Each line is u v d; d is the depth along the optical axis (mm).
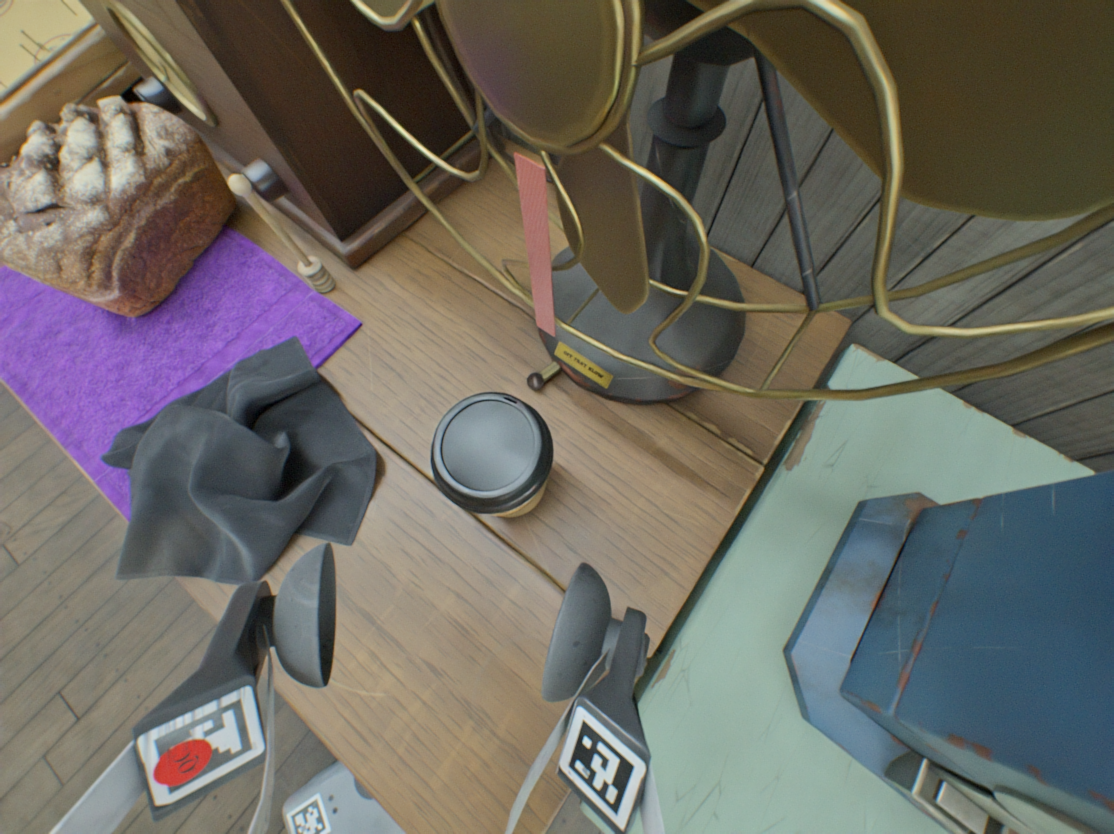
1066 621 164
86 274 307
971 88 92
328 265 390
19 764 887
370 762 252
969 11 81
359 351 356
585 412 331
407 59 319
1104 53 75
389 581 289
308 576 113
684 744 268
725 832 252
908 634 229
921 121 104
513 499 207
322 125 302
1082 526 182
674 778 262
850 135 119
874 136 115
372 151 341
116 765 78
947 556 239
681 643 289
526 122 119
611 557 291
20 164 300
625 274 197
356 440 325
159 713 83
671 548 292
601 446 320
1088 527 180
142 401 338
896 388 127
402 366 349
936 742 190
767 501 322
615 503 305
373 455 312
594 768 94
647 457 316
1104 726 136
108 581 1016
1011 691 166
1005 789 175
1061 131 89
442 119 373
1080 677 149
